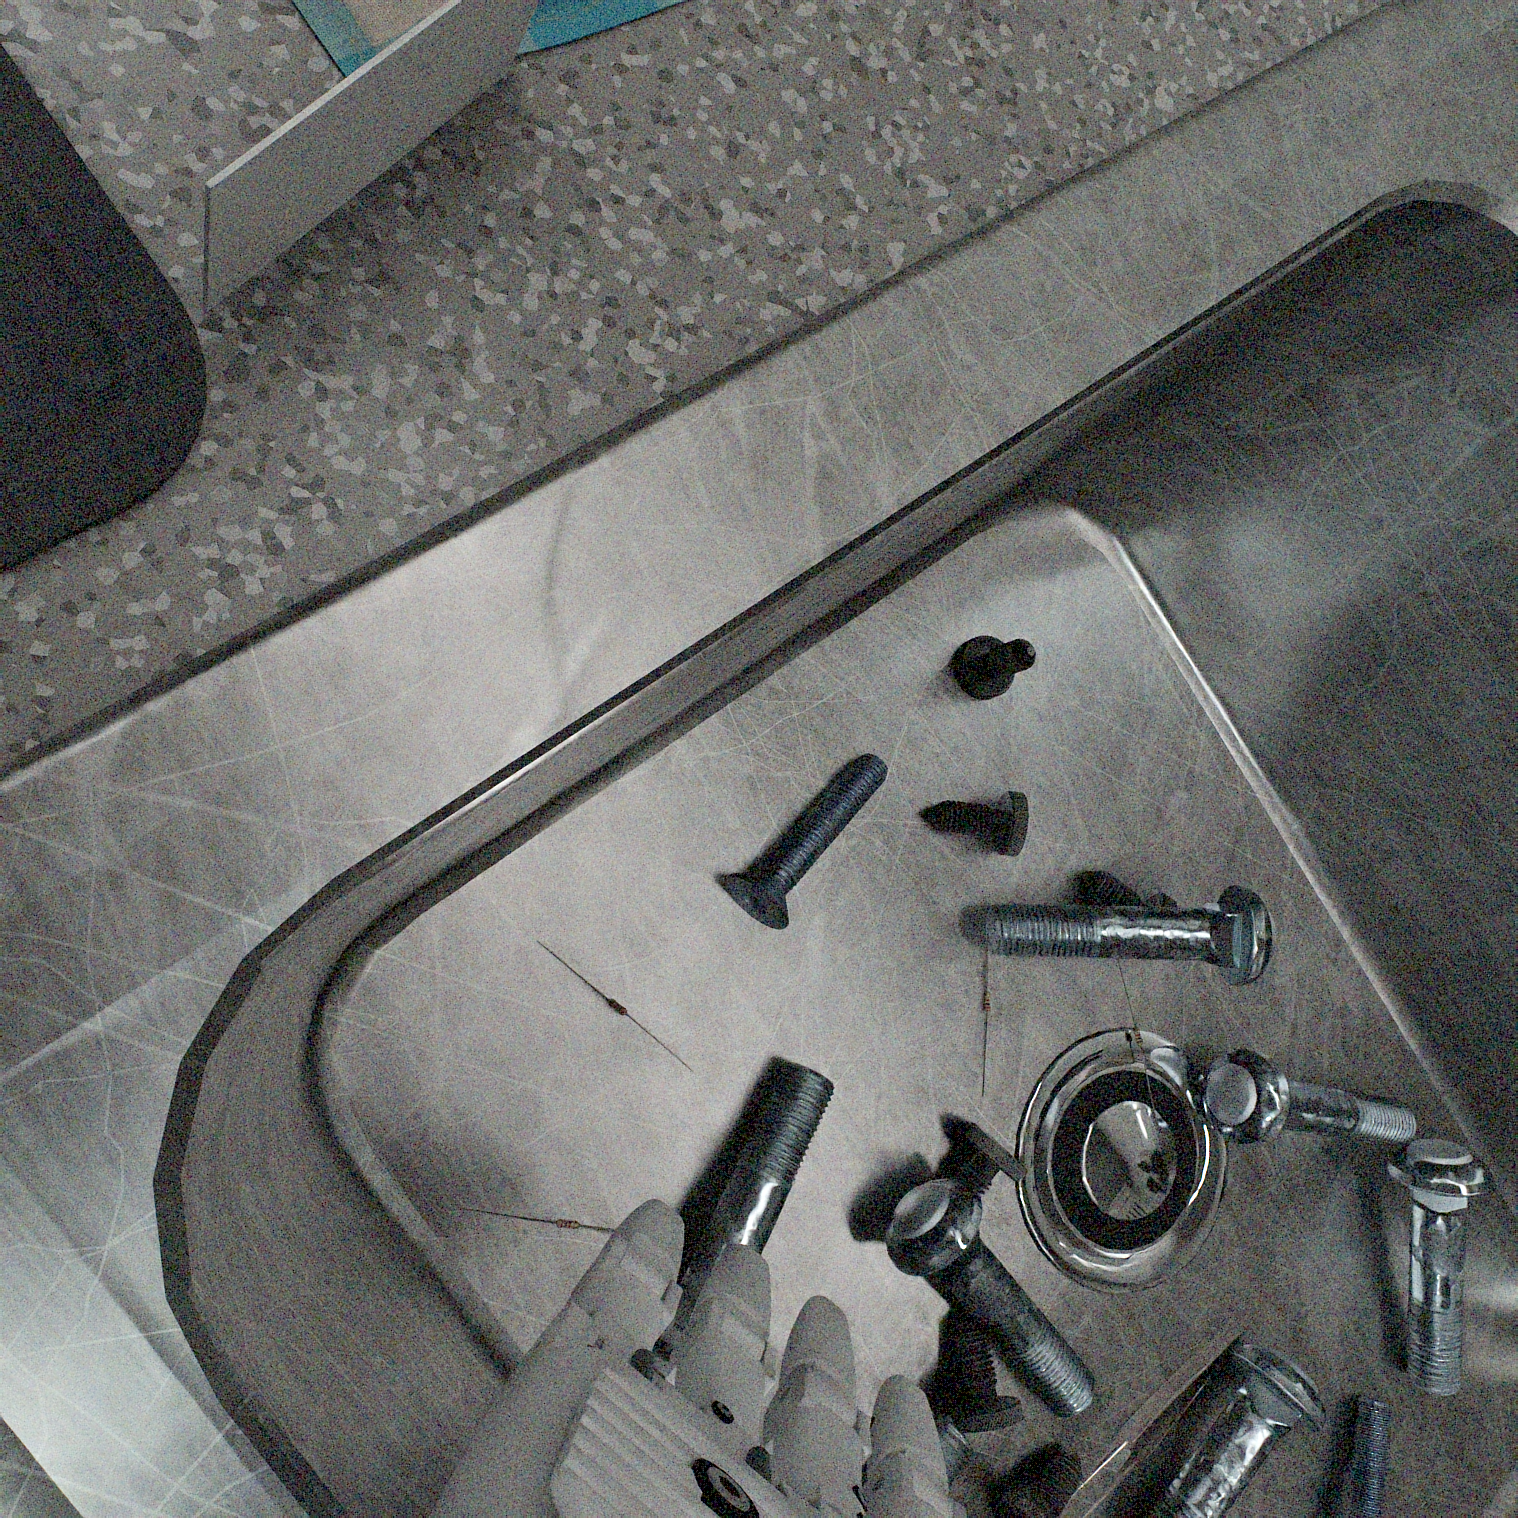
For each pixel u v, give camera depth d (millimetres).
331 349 179
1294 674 413
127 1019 157
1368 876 439
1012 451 222
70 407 163
